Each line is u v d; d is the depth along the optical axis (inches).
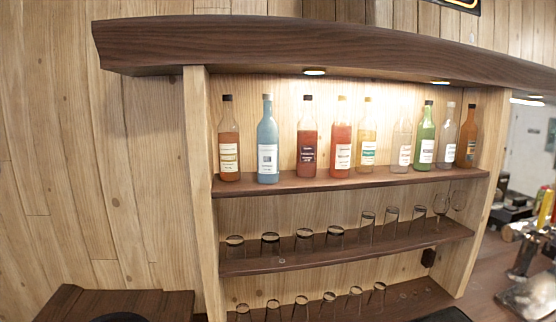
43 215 35.44
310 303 46.94
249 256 36.76
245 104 36.23
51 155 33.58
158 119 34.61
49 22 28.89
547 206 35.43
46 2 28.04
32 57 29.58
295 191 31.56
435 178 35.16
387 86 39.21
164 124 34.94
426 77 32.04
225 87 35.16
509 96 33.90
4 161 32.14
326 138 39.62
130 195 37.38
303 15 35.14
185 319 35.57
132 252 39.74
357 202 43.59
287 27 23.99
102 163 35.41
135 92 33.11
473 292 44.81
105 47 22.24
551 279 42.09
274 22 23.66
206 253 31.22
